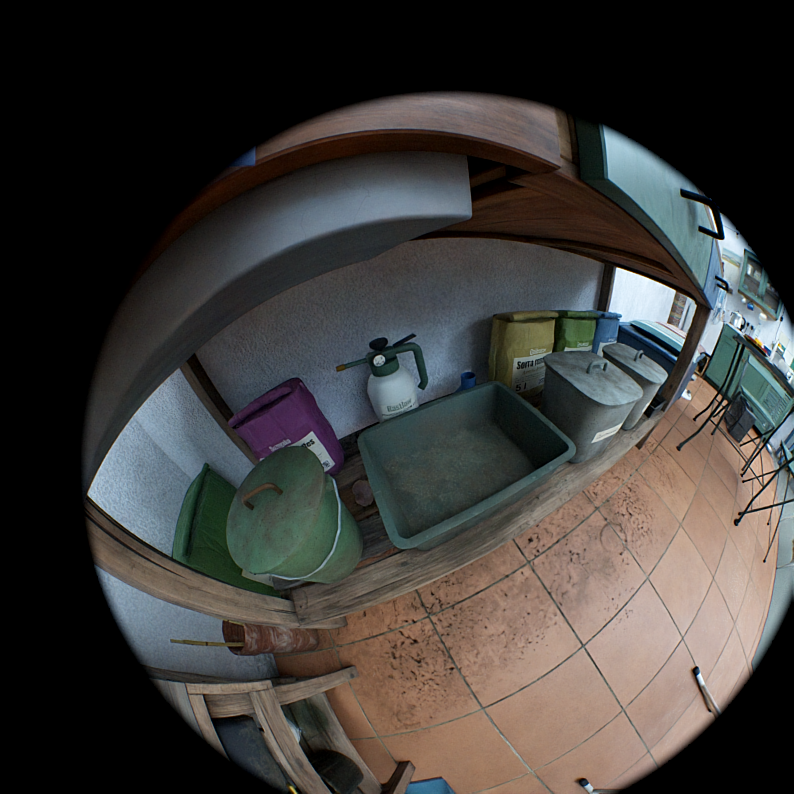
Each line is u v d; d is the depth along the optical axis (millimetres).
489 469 497
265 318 304
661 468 712
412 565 383
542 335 488
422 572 373
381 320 460
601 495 686
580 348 574
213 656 173
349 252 111
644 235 65
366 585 360
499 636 463
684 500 593
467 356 656
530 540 627
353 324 435
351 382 544
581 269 523
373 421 673
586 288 599
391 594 349
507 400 497
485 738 255
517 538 637
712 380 1155
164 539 207
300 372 447
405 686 380
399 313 467
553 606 492
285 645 319
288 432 371
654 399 580
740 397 605
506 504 410
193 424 320
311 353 430
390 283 398
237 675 200
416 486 486
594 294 633
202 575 148
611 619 424
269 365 385
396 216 53
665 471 698
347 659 424
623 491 680
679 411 947
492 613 507
